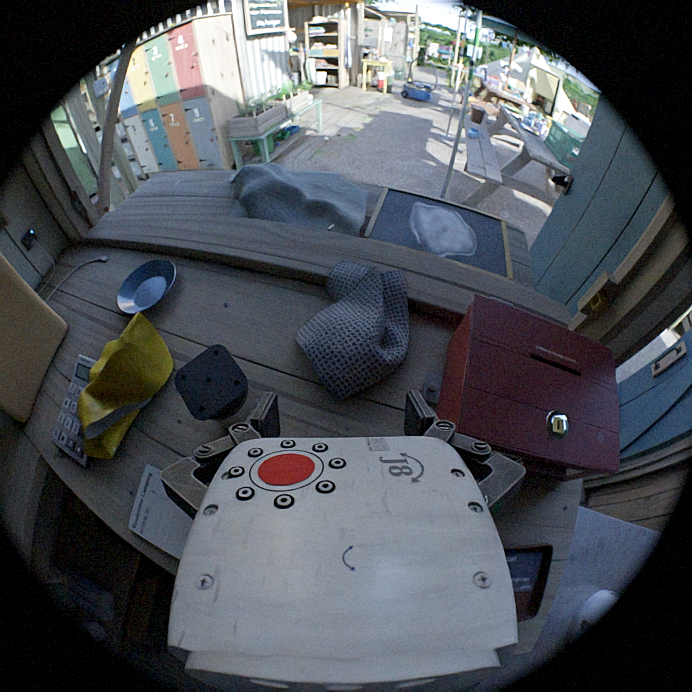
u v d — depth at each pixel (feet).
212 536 0.218
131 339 1.047
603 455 0.687
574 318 1.249
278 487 0.285
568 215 1.664
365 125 9.336
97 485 0.969
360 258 1.440
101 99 2.073
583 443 0.718
